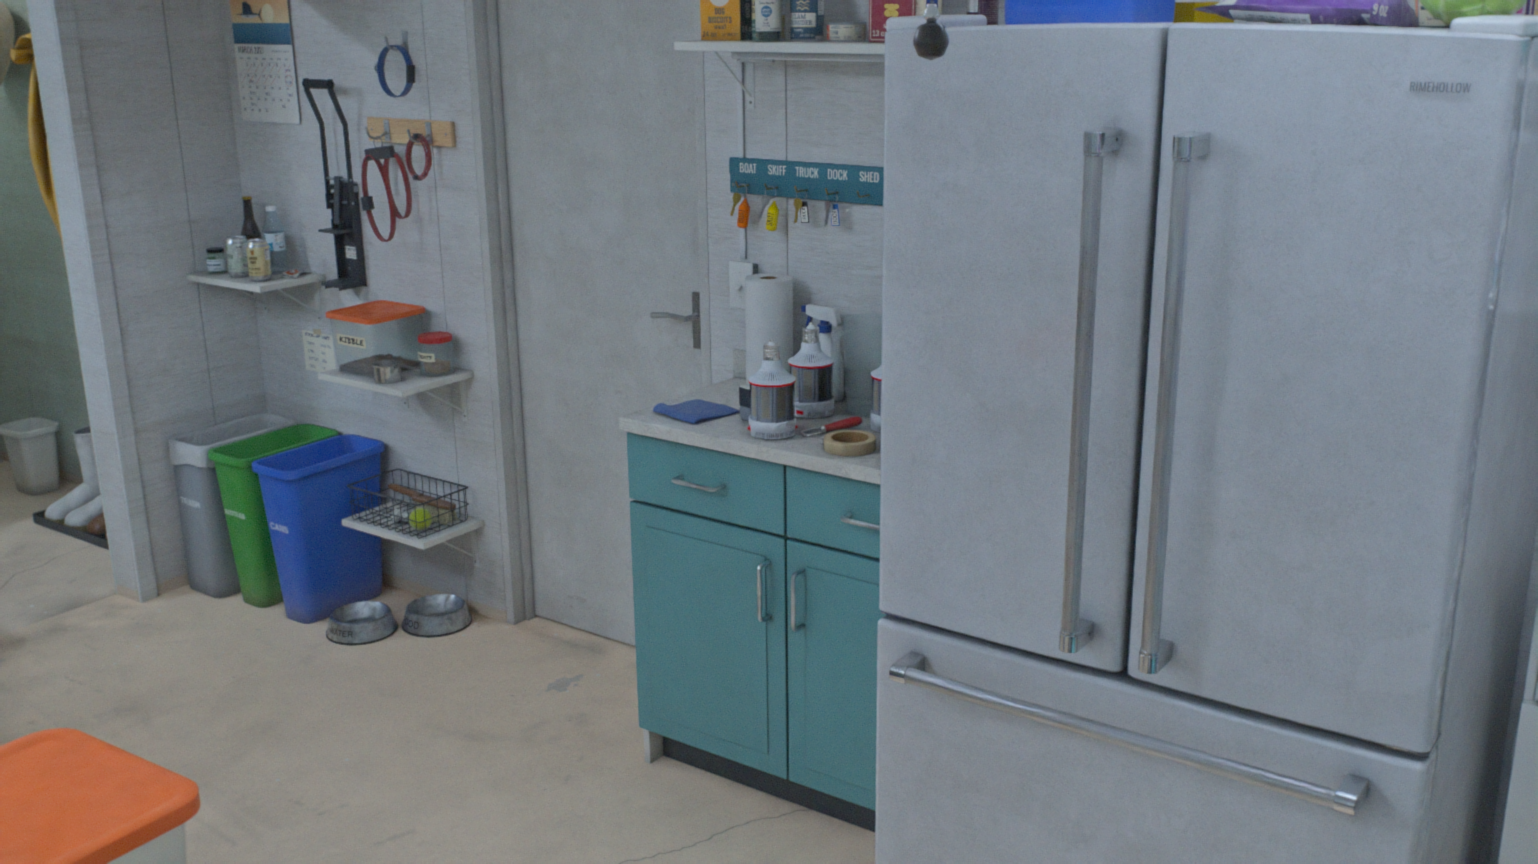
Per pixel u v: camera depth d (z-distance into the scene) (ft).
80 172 13.955
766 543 10.558
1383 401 6.501
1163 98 6.862
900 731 8.532
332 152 14.450
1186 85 6.675
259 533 14.772
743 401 10.834
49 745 5.841
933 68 7.386
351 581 14.952
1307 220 6.500
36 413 19.127
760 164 11.441
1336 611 6.854
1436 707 6.765
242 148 15.265
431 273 14.038
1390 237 6.318
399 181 13.986
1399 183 6.245
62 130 13.916
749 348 11.427
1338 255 6.459
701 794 11.477
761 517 10.526
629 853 10.702
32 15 13.740
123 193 14.380
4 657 13.989
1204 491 7.091
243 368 15.807
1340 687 6.932
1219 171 6.678
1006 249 7.389
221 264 14.998
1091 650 7.673
